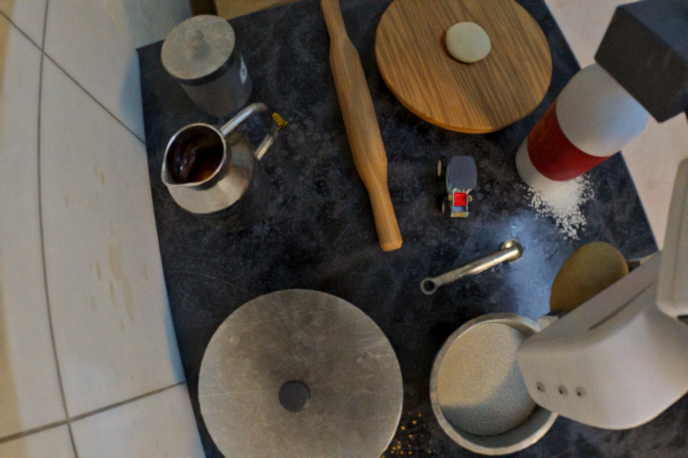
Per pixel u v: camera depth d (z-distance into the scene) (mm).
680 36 144
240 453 368
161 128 532
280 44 562
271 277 479
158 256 479
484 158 513
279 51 559
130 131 484
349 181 508
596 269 274
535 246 483
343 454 367
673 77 143
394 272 478
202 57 440
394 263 481
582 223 489
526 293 468
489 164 511
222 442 371
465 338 430
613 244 481
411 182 506
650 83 154
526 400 410
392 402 380
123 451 283
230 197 399
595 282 268
